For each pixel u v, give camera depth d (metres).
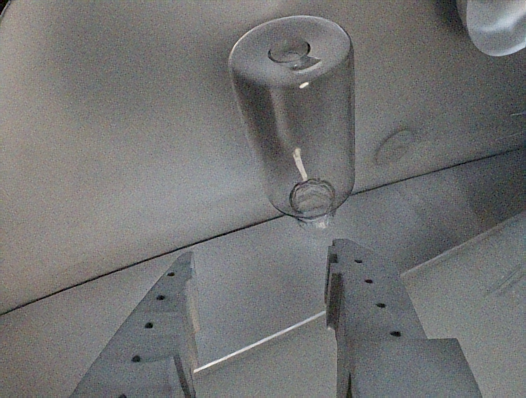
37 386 0.119
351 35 0.166
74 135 0.109
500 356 0.264
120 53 0.101
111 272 0.178
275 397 0.192
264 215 0.237
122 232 0.164
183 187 0.174
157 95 0.126
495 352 0.264
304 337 0.222
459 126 0.303
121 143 0.130
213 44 0.126
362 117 0.221
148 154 0.144
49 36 0.074
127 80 0.111
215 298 0.196
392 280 0.095
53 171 0.111
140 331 0.064
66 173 0.117
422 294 0.274
